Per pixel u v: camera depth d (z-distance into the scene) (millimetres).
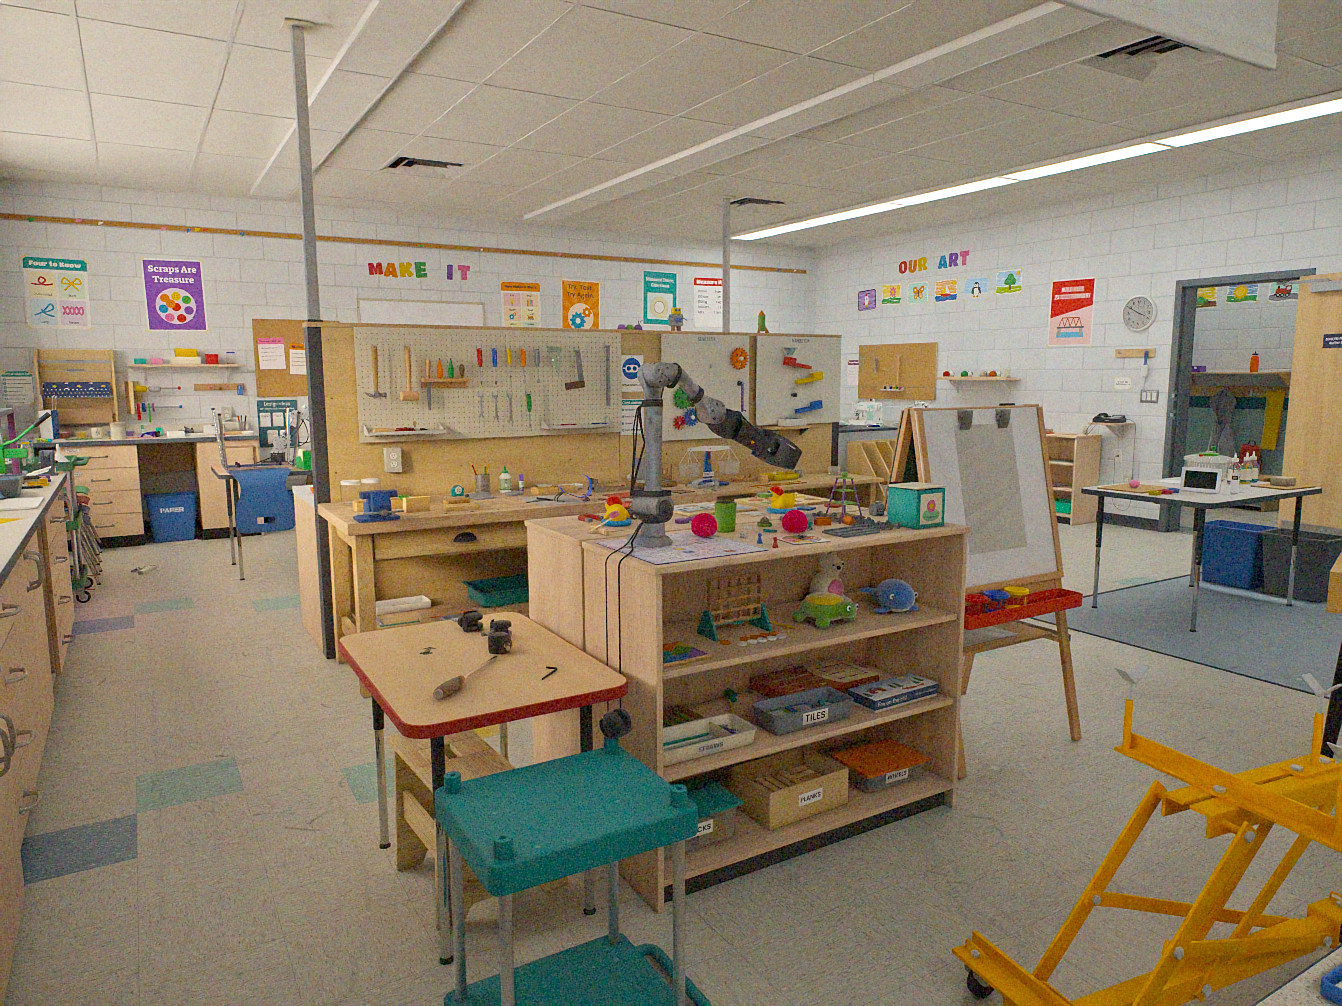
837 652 3024
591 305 9750
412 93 4981
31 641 2973
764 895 2360
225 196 7822
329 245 8325
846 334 10863
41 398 7086
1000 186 7535
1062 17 3825
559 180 7238
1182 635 4669
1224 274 7084
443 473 4511
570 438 4847
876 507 2894
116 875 2466
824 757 2743
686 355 5126
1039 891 2374
